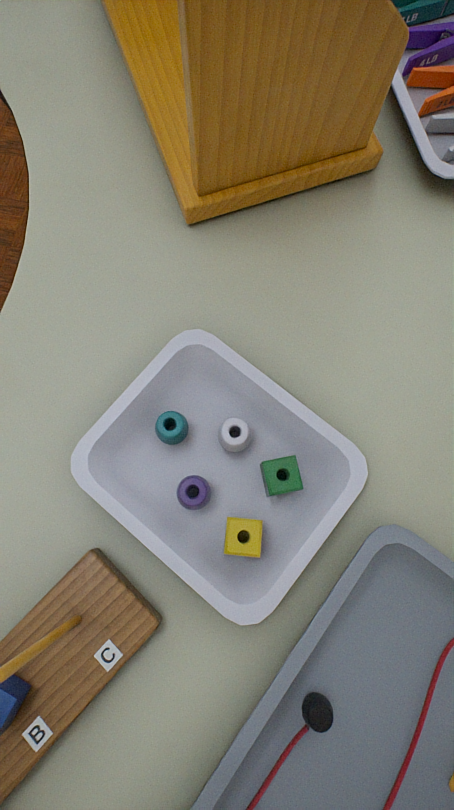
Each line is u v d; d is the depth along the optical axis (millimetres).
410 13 438
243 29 254
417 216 399
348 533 329
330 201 403
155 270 386
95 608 298
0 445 347
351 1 262
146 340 369
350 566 303
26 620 296
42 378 361
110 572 304
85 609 298
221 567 314
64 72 444
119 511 305
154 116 397
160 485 336
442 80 422
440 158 412
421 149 382
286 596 318
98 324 373
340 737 293
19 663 206
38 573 323
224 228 396
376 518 332
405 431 348
